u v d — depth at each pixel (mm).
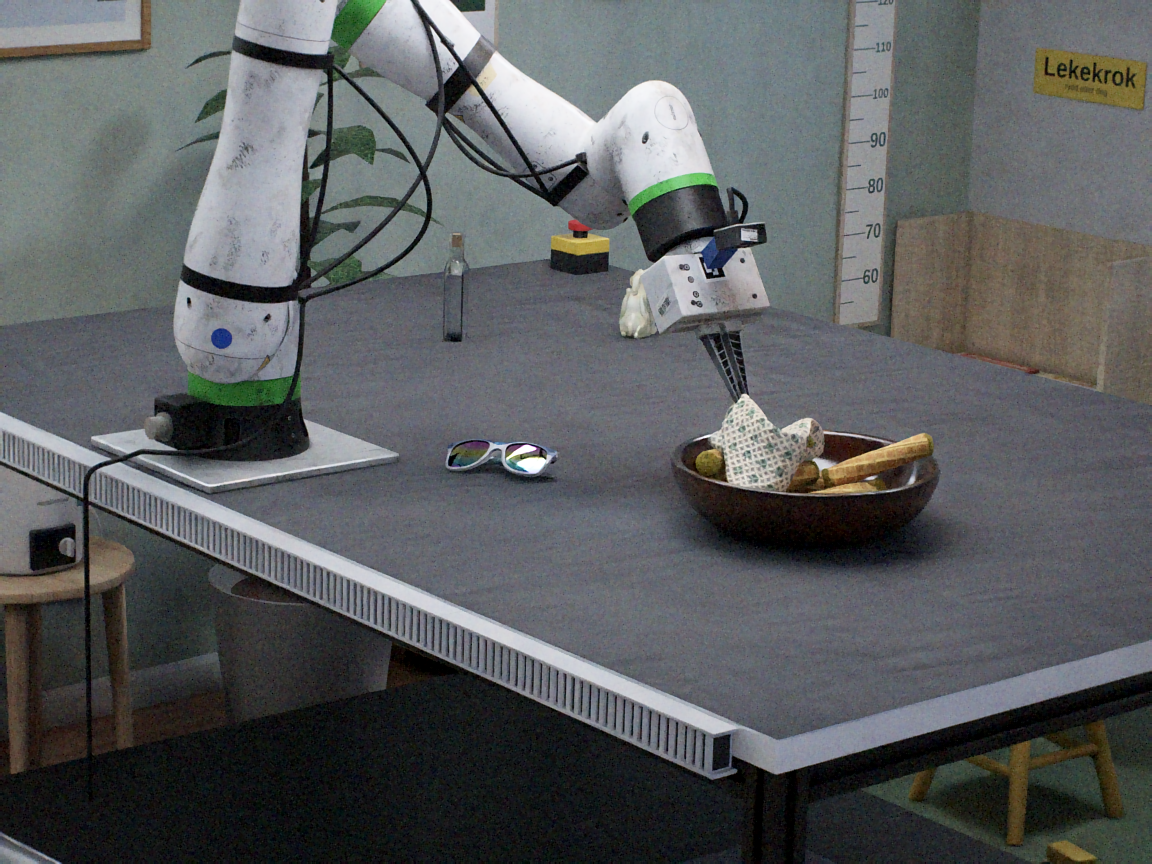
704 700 2691
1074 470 3545
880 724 2676
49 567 4663
